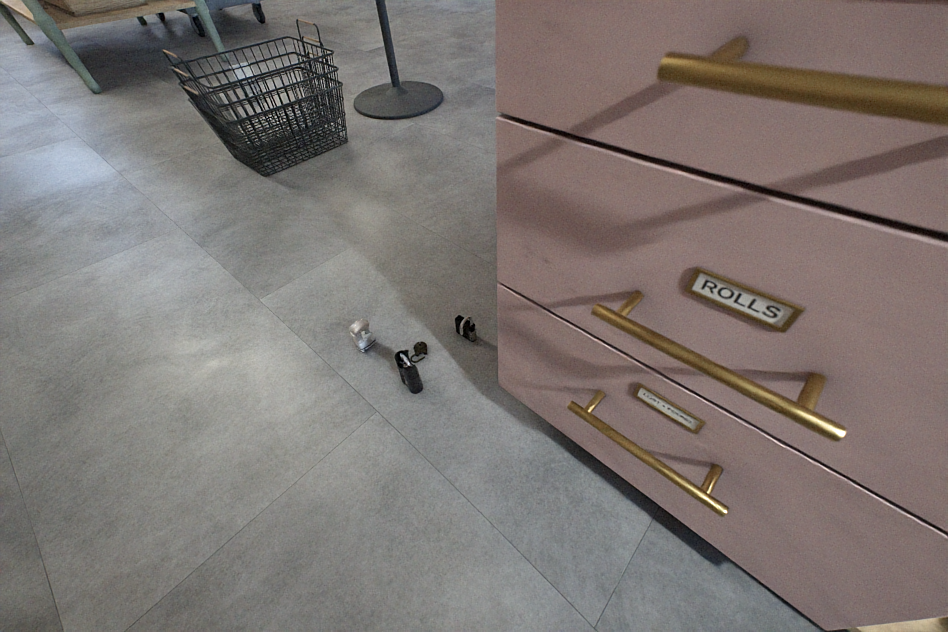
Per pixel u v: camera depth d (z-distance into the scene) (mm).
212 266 1077
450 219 1175
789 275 258
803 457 335
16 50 2459
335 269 1046
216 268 1070
